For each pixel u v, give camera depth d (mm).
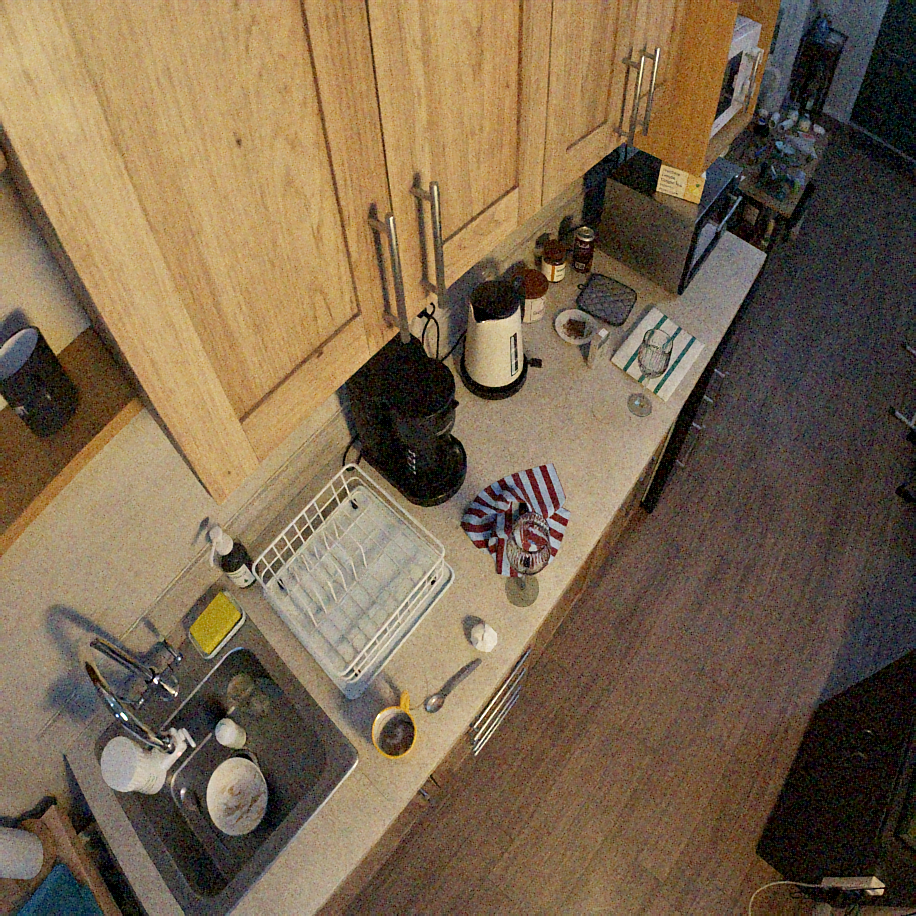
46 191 294
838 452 2259
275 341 568
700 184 1291
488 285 1220
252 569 1013
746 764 1637
